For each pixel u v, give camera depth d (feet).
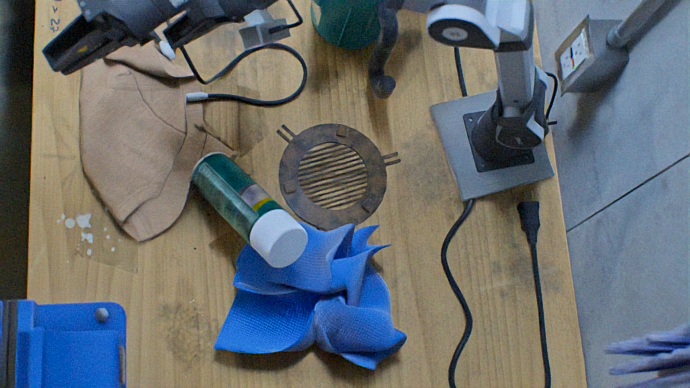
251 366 3.854
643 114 3.544
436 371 3.980
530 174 4.291
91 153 3.947
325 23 4.200
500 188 4.244
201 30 3.599
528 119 3.712
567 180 4.267
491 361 4.034
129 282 3.872
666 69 3.367
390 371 3.946
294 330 3.918
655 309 3.489
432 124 4.323
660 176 3.431
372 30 4.190
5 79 7.082
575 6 4.138
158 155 4.039
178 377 3.792
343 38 4.241
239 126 4.159
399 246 4.119
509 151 4.138
